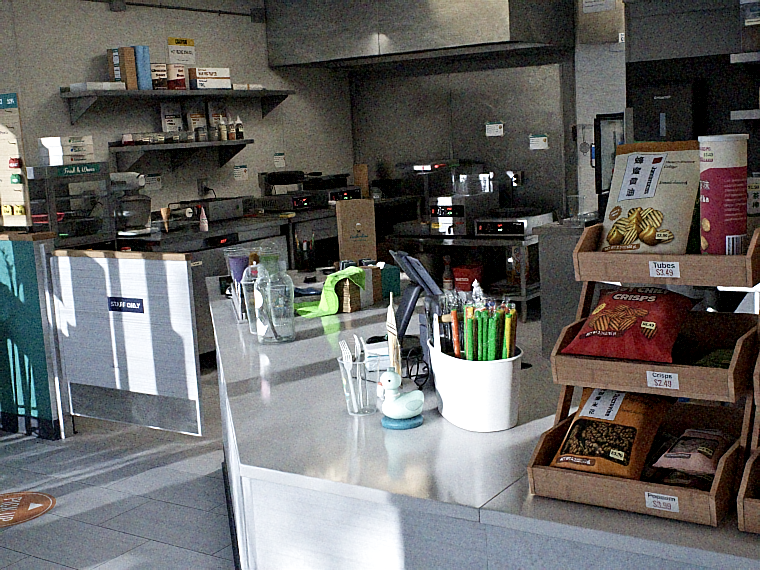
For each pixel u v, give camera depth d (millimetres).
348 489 1722
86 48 6268
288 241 6923
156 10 6746
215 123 7133
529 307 7876
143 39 6659
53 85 6070
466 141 8090
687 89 4197
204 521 3847
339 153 8556
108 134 6440
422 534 1674
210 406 5497
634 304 1645
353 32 7230
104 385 4827
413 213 8481
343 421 2095
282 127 7904
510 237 7343
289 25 7539
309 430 2045
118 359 4740
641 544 1433
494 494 1635
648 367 1565
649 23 4349
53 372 5008
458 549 1638
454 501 1614
